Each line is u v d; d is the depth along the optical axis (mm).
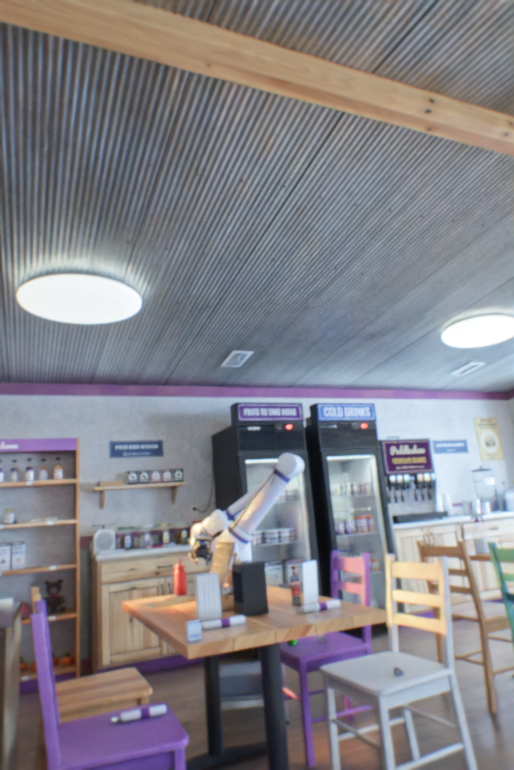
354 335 4574
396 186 2769
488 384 6519
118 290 3250
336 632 2916
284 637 1769
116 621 4022
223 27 1828
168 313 3774
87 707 2101
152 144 2302
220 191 2637
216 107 2152
